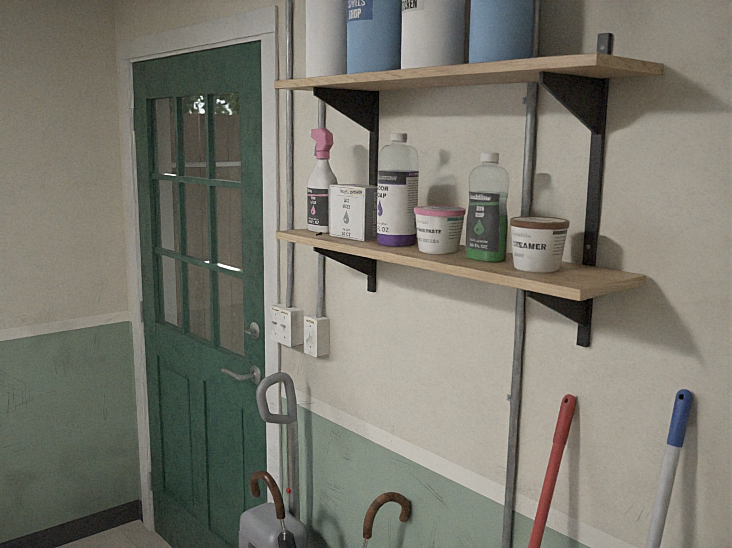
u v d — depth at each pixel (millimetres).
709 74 1146
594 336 1365
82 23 2802
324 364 2046
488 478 1615
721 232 1161
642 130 1244
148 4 2634
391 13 1491
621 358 1326
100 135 2917
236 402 2493
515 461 1549
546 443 1480
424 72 1323
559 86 1199
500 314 1535
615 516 1373
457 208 1472
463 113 1548
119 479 3205
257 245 2249
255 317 2308
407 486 1831
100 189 2952
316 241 1638
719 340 1183
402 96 1684
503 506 1589
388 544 1917
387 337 1824
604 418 1368
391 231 1529
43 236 2831
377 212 1556
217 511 2691
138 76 2772
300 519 2239
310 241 1656
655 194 1240
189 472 2840
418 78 1348
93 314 3013
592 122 1279
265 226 2174
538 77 1283
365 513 1979
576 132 1344
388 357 1830
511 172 1469
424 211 1430
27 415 2896
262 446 2370
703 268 1190
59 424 2988
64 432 3007
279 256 2153
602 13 1275
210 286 2533
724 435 1194
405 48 1408
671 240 1227
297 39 1968
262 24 2065
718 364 1189
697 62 1158
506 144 1471
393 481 1871
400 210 1519
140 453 3164
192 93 2459
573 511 1447
